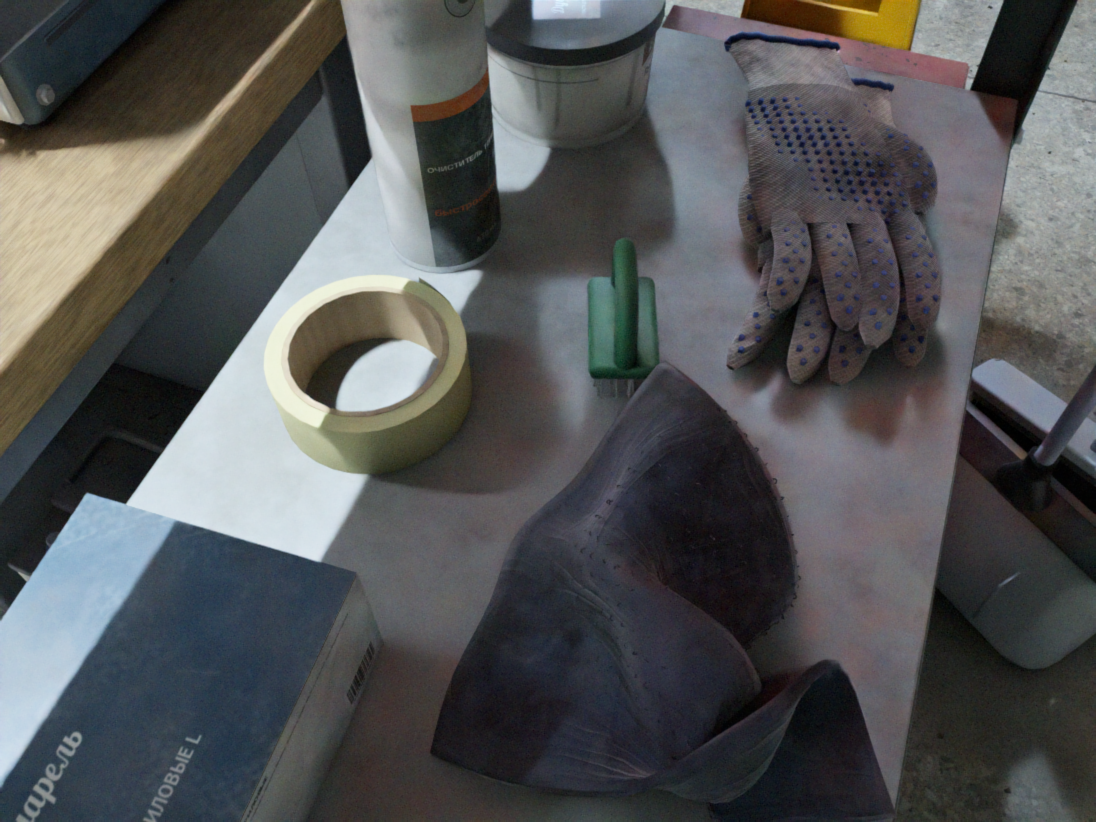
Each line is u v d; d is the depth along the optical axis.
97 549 0.399
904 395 0.521
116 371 1.392
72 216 0.537
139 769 0.349
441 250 0.562
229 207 0.659
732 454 0.442
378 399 0.526
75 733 0.357
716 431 0.448
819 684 0.406
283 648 0.373
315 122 0.756
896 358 0.535
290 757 0.371
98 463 1.055
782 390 0.524
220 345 1.228
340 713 0.413
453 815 0.405
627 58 0.592
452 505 0.488
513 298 0.565
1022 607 1.179
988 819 1.157
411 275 0.576
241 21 0.637
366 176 0.625
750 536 0.430
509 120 0.636
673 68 0.682
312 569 0.392
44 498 1.141
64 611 0.384
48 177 0.555
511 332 0.550
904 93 0.662
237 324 1.174
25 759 0.352
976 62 1.964
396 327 0.541
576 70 0.584
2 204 0.544
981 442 1.215
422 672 0.440
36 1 0.341
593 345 0.513
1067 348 1.551
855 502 0.485
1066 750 1.200
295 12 0.642
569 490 0.482
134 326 0.601
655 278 0.571
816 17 1.281
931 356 0.536
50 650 0.375
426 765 0.417
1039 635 1.174
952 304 0.556
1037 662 1.217
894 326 0.531
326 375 0.535
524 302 0.563
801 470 0.496
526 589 0.451
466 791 0.410
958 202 0.602
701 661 0.381
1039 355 1.544
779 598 0.425
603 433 0.511
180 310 1.197
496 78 0.617
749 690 0.389
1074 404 1.044
